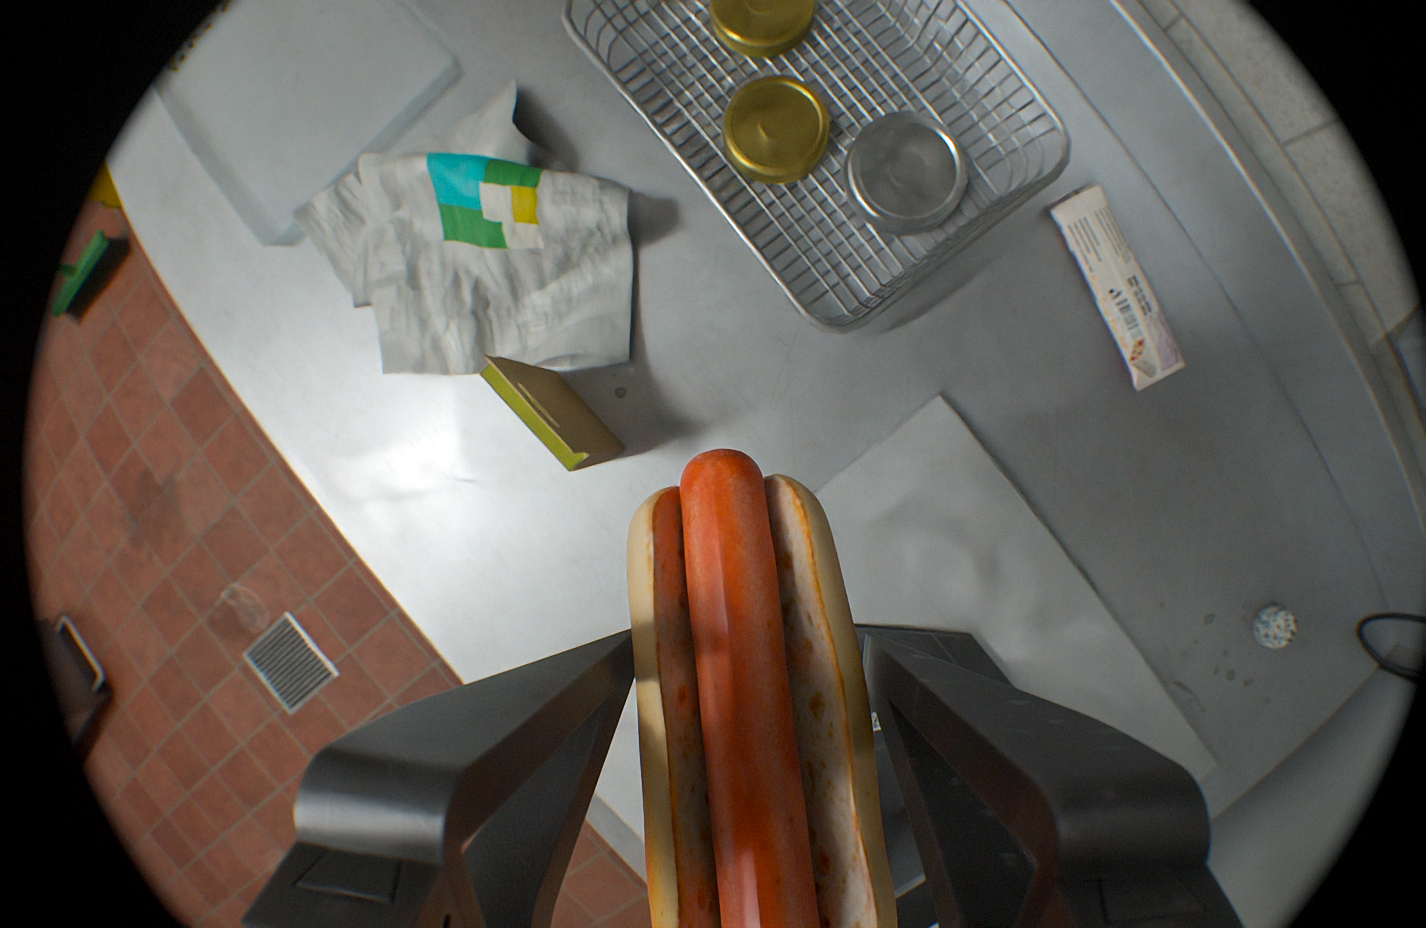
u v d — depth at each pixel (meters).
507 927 0.087
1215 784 0.459
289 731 1.442
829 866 0.117
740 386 0.435
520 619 0.457
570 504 0.446
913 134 0.394
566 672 0.106
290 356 0.440
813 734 0.127
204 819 1.483
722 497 0.123
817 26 0.403
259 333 0.438
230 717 1.443
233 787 1.466
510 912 0.088
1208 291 0.419
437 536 0.451
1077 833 0.062
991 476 0.422
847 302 0.427
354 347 0.438
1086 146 0.410
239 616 1.413
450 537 0.451
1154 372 0.415
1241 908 0.398
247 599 1.405
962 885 0.090
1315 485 0.431
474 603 0.456
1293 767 0.467
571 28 0.354
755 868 0.106
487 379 0.333
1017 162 0.413
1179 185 0.388
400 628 1.402
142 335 1.342
